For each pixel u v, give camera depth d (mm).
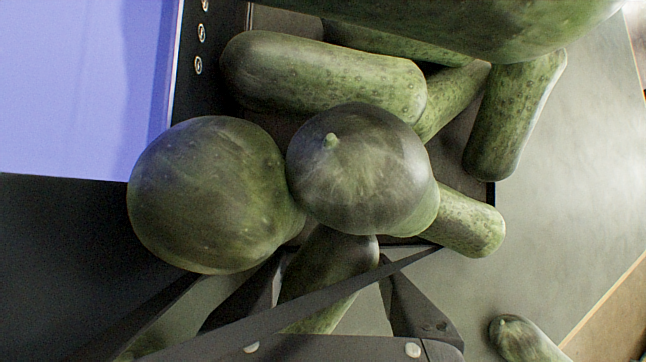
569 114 432
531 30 68
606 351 1871
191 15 130
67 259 67
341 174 79
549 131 408
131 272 94
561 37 69
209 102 162
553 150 409
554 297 389
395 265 158
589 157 449
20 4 55
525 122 235
